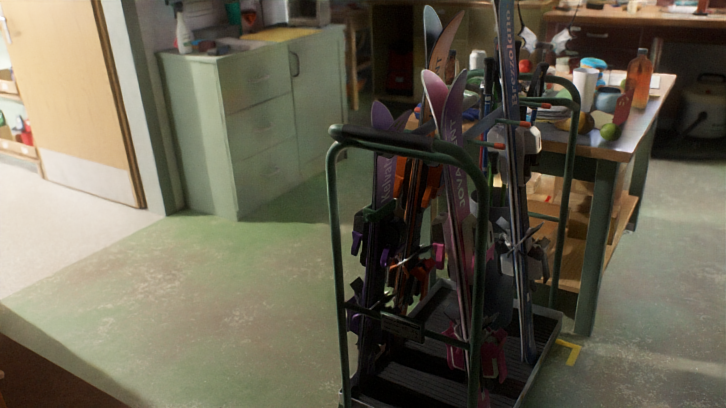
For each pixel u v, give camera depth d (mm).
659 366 2011
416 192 1569
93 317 2395
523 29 2539
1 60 3728
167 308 2433
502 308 1956
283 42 3112
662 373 1979
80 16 2911
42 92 3375
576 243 2413
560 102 1617
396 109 4951
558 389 1929
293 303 2431
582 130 1899
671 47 4023
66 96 3258
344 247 2842
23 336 2299
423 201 1549
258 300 2460
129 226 3138
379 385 1773
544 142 1908
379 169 1381
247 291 2525
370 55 5335
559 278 2182
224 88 2832
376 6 4717
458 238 1321
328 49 3498
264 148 3171
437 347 1922
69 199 3495
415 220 1620
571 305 2346
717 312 2271
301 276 2618
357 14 4701
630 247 2741
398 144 1152
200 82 2864
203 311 2404
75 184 3582
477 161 2144
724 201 3141
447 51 1438
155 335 2271
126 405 1932
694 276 2502
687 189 3295
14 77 3520
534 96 1678
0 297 2558
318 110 3536
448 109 1216
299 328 2276
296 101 3325
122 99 3060
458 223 1308
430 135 1525
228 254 2823
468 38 4295
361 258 1545
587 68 2150
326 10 3479
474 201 1930
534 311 2074
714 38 3393
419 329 1394
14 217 3295
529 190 2859
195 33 3077
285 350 2160
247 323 2318
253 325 2305
